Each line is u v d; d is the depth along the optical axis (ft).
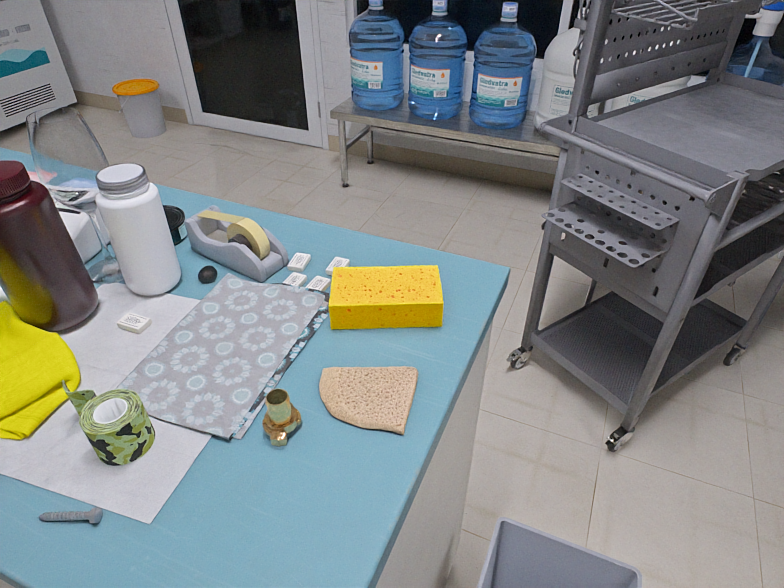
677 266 3.972
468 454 3.212
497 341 6.425
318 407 1.903
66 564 1.476
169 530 1.551
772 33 6.306
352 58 8.306
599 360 5.548
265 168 10.127
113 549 1.508
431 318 2.202
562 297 7.075
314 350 2.127
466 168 9.777
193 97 11.389
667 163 3.793
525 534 3.418
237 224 2.434
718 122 4.417
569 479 4.974
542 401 5.700
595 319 6.045
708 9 3.469
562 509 4.742
